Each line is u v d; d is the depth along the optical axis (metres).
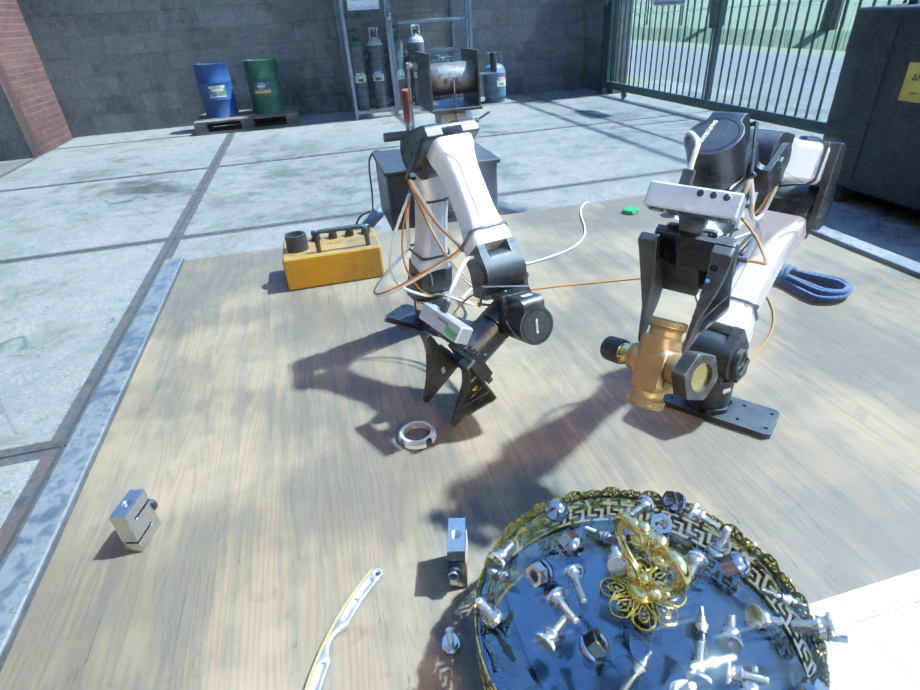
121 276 2.913
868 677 0.532
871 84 2.905
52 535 0.728
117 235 3.506
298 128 6.590
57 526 0.741
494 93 7.345
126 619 0.631
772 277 0.824
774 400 0.899
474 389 0.838
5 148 5.839
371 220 2.203
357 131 6.189
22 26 6.231
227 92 6.634
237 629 0.612
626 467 0.790
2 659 0.593
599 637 0.450
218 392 1.011
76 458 0.857
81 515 0.771
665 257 0.647
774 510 0.710
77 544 0.728
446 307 0.794
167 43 6.752
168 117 7.136
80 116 6.891
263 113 6.789
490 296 0.832
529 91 8.134
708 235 0.572
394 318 1.195
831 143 0.776
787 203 0.828
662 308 1.186
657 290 0.640
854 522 0.687
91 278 2.913
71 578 0.683
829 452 0.792
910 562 0.635
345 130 6.288
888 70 2.807
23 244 3.461
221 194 4.213
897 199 2.884
